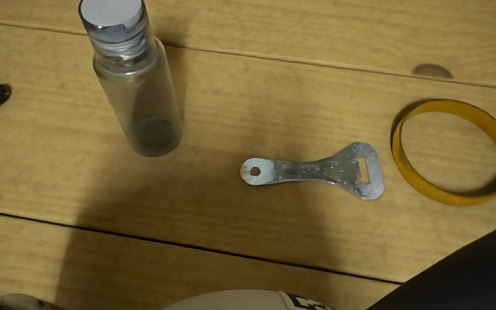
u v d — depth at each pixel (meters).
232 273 0.204
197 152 0.239
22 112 0.253
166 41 0.283
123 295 0.199
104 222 0.217
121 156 0.237
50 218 0.219
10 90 0.262
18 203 0.223
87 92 0.261
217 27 0.289
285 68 0.270
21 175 0.231
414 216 0.218
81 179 0.230
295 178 0.228
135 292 0.199
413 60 0.273
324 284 0.201
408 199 0.223
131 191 0.226
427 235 0.213
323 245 0.211
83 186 0.228
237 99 0.258
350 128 0.246
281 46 0.280
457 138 0.243
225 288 0.200
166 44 0.284
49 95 0.260
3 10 0.299
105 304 0.197
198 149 0.240
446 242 0.211
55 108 0.255
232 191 0.226
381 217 0.218
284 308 0.089
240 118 0.250
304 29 0.288
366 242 0.211
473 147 0.240
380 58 0.274
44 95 0.260
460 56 0.275
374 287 0.200
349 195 0.225
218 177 0.230
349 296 0.198
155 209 0.221
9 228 0.216
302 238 0.213
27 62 0.274
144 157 0.237
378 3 0.301
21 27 0.291
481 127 0.245
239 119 0.250
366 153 0.236
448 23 0.291
